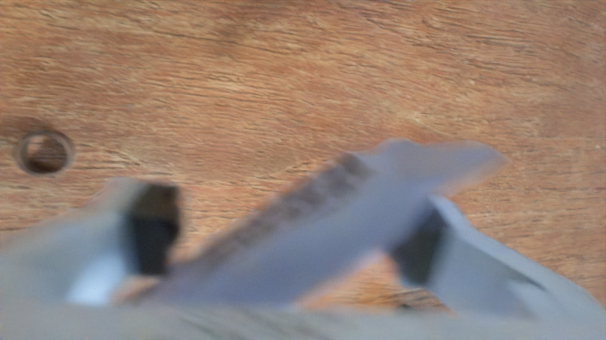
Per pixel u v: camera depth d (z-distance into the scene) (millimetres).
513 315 63
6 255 61
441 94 521
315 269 72
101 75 376
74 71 368
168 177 411
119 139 389
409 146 104
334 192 82
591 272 686
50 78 362
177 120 406
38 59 357
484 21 529
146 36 385
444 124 530
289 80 443
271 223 87
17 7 346
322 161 472
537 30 564
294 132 454
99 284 75
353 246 72
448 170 68
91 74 373
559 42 583
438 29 505
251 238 84
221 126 423
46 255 63
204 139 419
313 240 72
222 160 429
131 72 385
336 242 72
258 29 423
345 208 73
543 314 59
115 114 385
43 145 367
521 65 563
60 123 370
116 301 410
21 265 60
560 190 630
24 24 350
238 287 72
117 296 410
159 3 385
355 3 459
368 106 484
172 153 409
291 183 462
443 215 86
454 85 527
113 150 389
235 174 436
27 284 55
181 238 93
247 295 72
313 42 447
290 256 72
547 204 624
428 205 90
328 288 501
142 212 77
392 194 71
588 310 61
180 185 89
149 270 83
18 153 342
